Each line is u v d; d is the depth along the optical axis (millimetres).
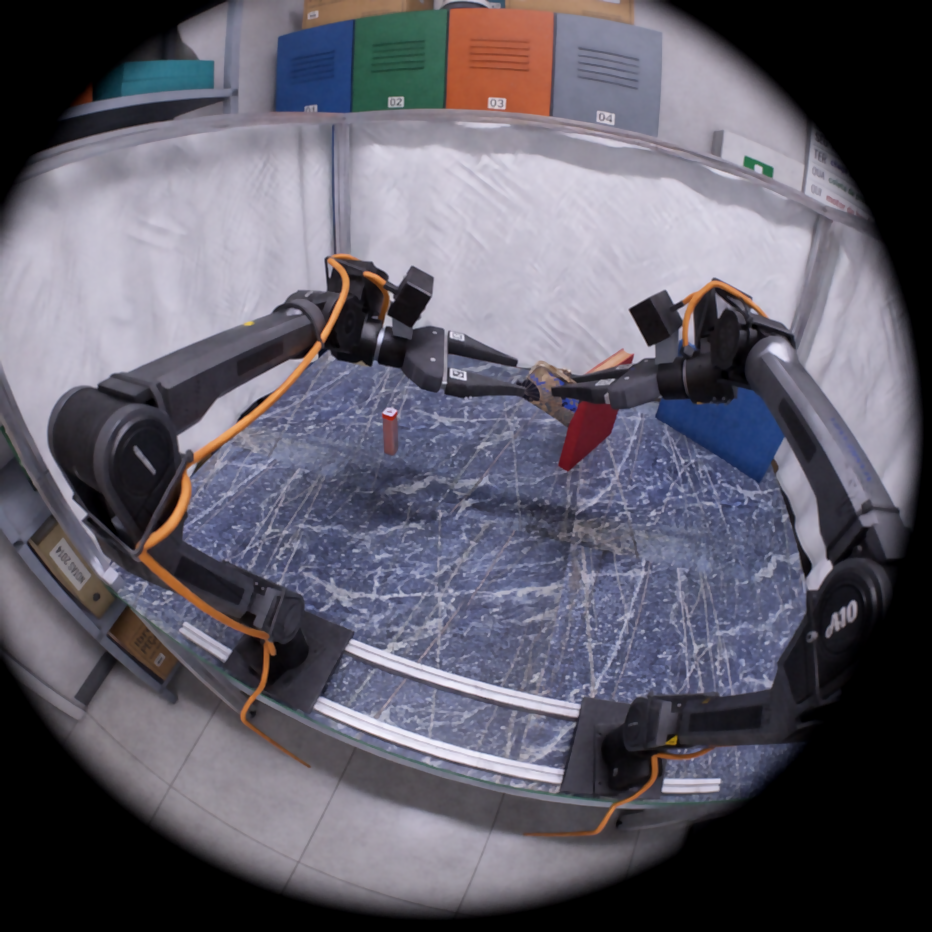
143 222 540
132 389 215
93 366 527
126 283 539
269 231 859
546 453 893
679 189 763
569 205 902
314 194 971
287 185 853
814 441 196
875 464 464
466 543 705
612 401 438
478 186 951
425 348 516
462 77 966
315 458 857
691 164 718
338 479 813
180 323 695
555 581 644
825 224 603
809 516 655
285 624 408
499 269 1052
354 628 571
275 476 810
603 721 431
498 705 483
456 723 462
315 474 821
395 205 1035
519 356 1161
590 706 451
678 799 334
